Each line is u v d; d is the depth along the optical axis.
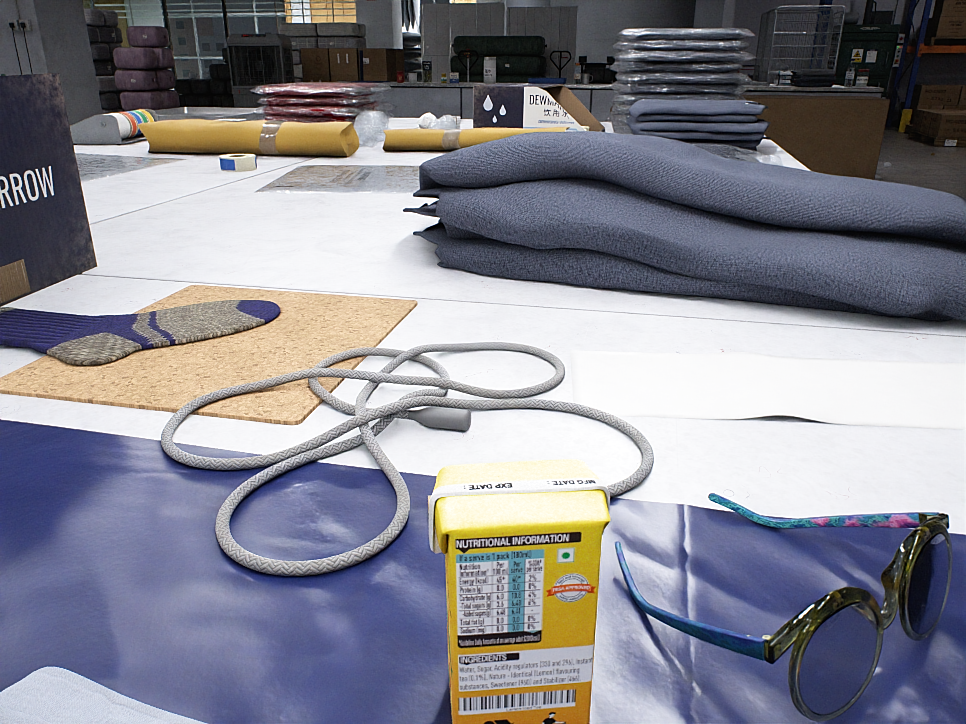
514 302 0.803
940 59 12.662
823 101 5.795
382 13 14.586
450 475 0.269
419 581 0.376
